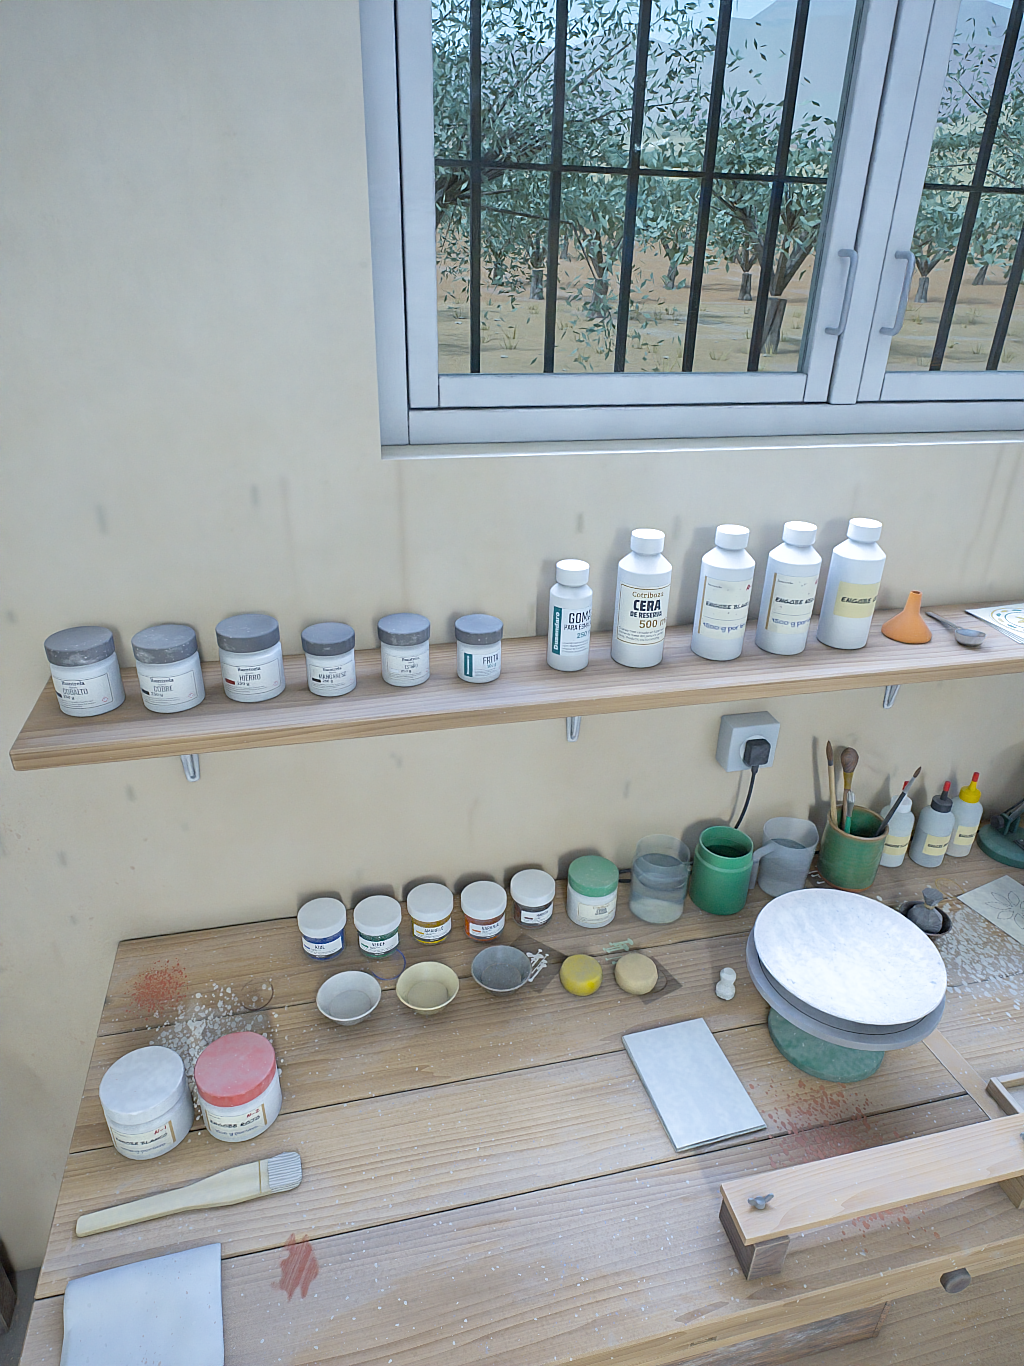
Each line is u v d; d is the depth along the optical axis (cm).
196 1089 108.6
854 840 140.1
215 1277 87.8
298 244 95.2
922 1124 106.5
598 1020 119.8
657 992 124.6
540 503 115.6
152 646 97.9
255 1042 105.0
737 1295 88.5
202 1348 82.2
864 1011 103.1
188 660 100.7
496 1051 114.8
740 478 120.8
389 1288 88.4
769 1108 108.1
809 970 110.1
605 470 115.6
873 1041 101.8
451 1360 82.7
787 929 116.0
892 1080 112.2
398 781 130.6
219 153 89.7
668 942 133.8
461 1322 85.7
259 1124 102.4
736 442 123.2
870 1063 112.8
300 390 102.1
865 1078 112.3
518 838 141.1
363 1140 102.9
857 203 115.6
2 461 98.1
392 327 108.7
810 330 123.4
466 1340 84.3
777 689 114.3
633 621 112.5
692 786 144.8
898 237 119.0
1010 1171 93.7
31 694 111.2
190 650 100.3
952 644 125.2
